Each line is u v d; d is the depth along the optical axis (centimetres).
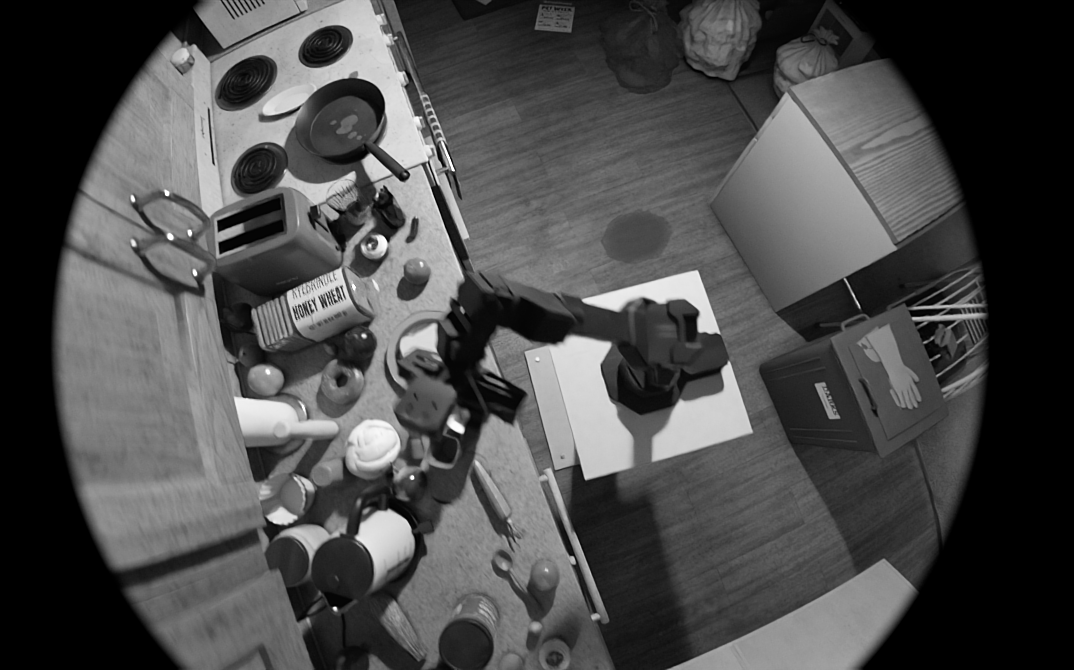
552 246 196.9
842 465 170.6
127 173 40.3
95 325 30.9
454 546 87.3
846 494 168.0
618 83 213.7
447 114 214.6
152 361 37.0
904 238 111.2
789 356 155.6
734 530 168.3
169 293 43.2
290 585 75.4
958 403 171.7
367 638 84.0
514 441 91.0
